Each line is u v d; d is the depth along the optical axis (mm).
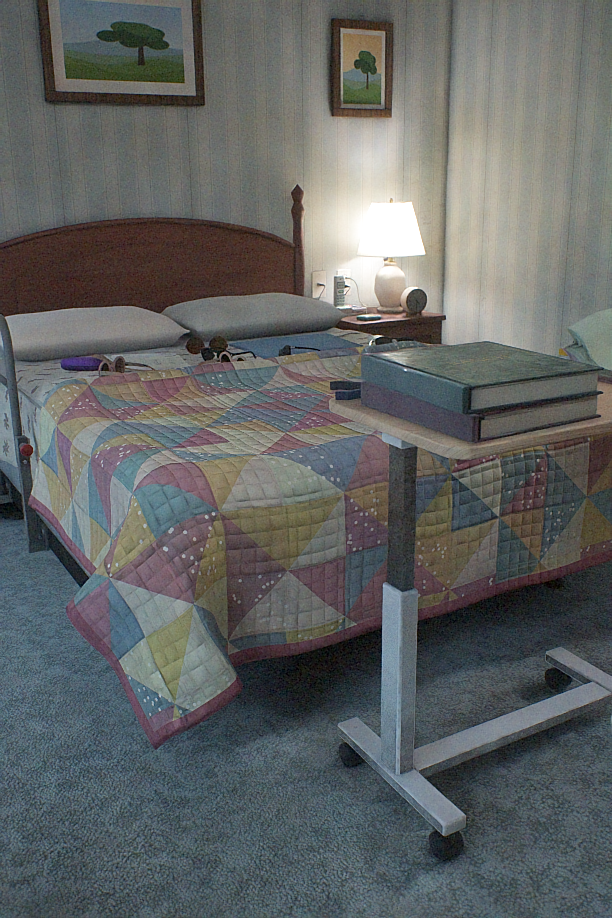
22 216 3324
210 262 3668
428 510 1985
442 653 2314
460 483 2011
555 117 3575
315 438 1988
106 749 1943
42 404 2474
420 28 3938
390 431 1487
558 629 2427
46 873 1597
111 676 2230
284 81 3692
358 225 4036
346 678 2205
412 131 4050
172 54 3432
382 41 3852
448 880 1567
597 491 2240
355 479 1876
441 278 4336
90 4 3245
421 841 1660
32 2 3160
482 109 3927
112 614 1745
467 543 2065
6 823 1723
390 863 1608
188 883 1569
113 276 3486
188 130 3548
